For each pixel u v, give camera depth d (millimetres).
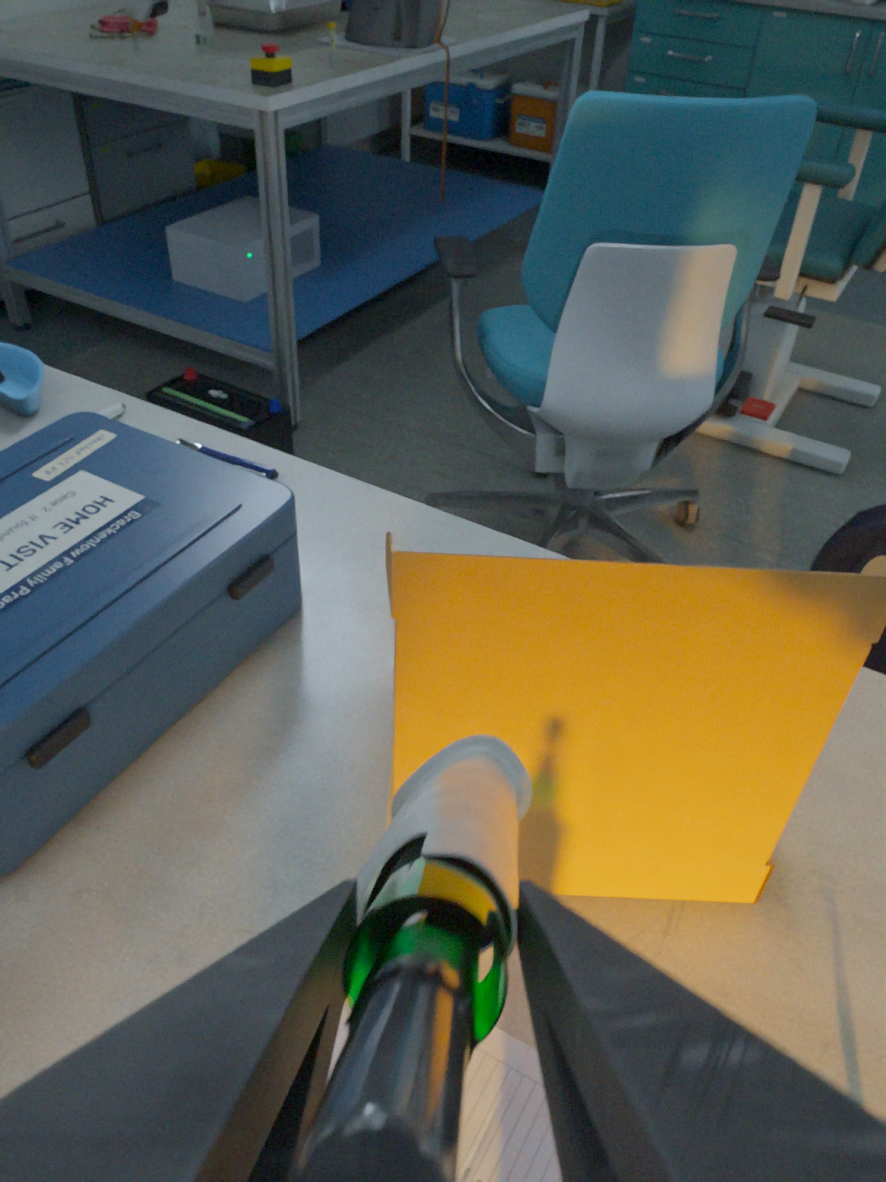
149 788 692
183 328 2628
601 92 1356
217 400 2394
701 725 520
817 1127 70
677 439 1979
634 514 2388
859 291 3600
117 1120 71
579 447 1814
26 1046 546
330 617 845
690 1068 79
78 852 648
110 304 2738
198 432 1079
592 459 1840
